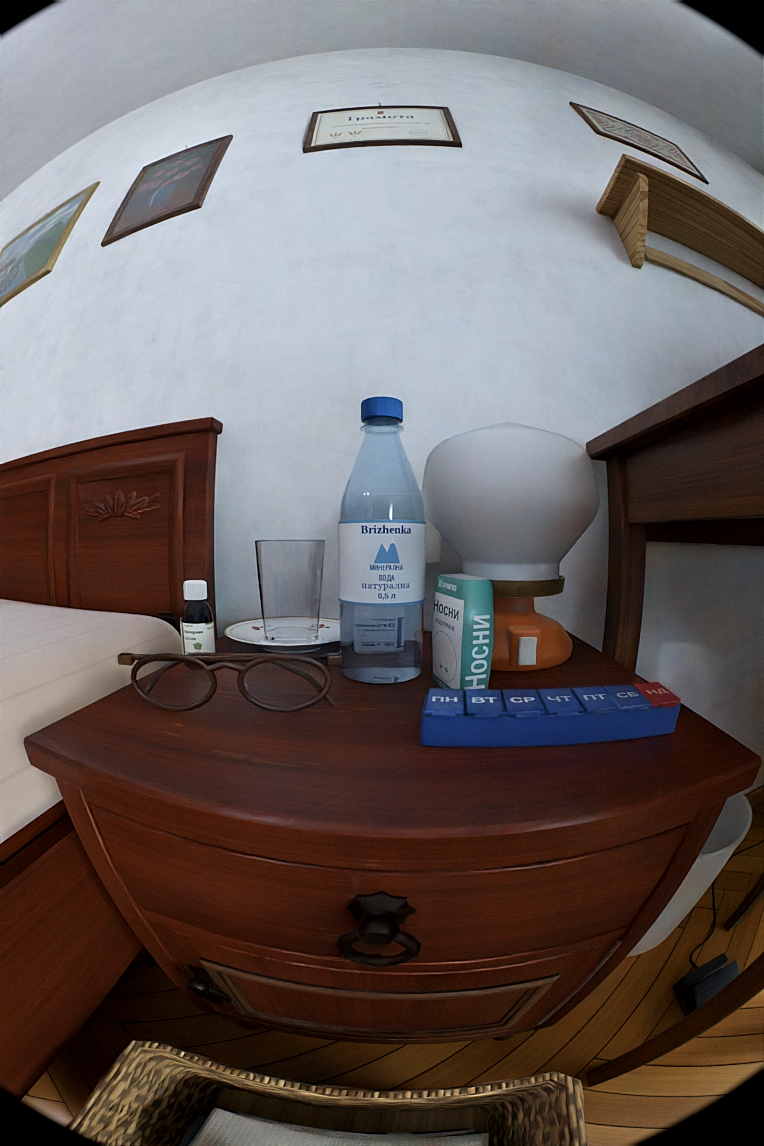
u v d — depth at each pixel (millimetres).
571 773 160
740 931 160
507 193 488
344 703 266
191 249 551
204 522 517
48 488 543
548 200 480
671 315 473
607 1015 153
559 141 451
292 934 154
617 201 407
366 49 446
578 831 124
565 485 294
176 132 539
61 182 590
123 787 143
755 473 197
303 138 514
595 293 489
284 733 218
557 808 134
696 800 117
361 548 296
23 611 436
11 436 611
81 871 194
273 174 527
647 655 514
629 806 123
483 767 177
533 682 294
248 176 532
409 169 502
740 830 265
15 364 607
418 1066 146
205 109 525
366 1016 158
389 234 518
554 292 498
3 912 86
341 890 148
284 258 536
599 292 488
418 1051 179
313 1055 169
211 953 164
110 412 579
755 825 411
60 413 592
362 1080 120
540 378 511
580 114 413
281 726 227
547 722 189
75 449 529
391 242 518
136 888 164
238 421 556
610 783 143
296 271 536
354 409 540
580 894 137
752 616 486
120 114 534
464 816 139
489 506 307
